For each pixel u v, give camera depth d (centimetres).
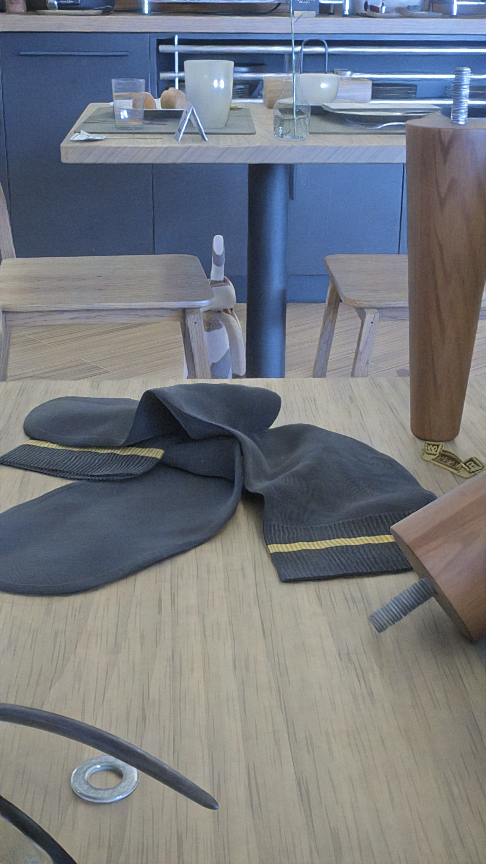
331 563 44.9
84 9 346.8
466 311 54.5
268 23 333.6
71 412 58.4
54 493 50.6
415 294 54.9
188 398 53.1
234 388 55.5
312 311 362.9
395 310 199.7
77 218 353.5
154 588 43.4
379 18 335.1
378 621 39.3
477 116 352.7
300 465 51.4
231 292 248.7
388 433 58.9
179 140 172.8
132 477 52.7
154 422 54.1
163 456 53.6
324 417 61.0
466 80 51.8
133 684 37.4
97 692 36.9
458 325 54.7
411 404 57.7
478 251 53.3
